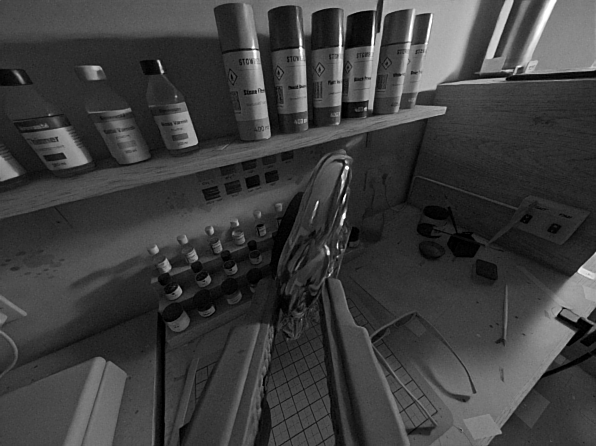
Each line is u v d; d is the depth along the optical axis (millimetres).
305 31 460
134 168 323
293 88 389
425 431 344
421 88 700
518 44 667
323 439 346
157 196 476
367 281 599
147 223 493
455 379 399
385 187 830
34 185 296
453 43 674
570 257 546
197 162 327
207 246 598
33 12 292
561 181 517
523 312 492
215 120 459
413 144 819
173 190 485
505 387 383
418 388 390
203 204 534
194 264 497
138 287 558
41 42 306
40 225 403
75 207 415
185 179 487
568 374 1056
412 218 838
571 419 926
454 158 711
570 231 504
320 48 395
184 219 530
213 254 561
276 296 96
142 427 381
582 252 524
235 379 55
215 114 453
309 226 74
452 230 756
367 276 614
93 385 361
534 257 610
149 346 503
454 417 356
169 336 473
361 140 683
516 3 644
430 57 657
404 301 537
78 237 441
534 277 567
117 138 314
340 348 64
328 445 340
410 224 807
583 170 483
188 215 530
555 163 517
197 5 363
